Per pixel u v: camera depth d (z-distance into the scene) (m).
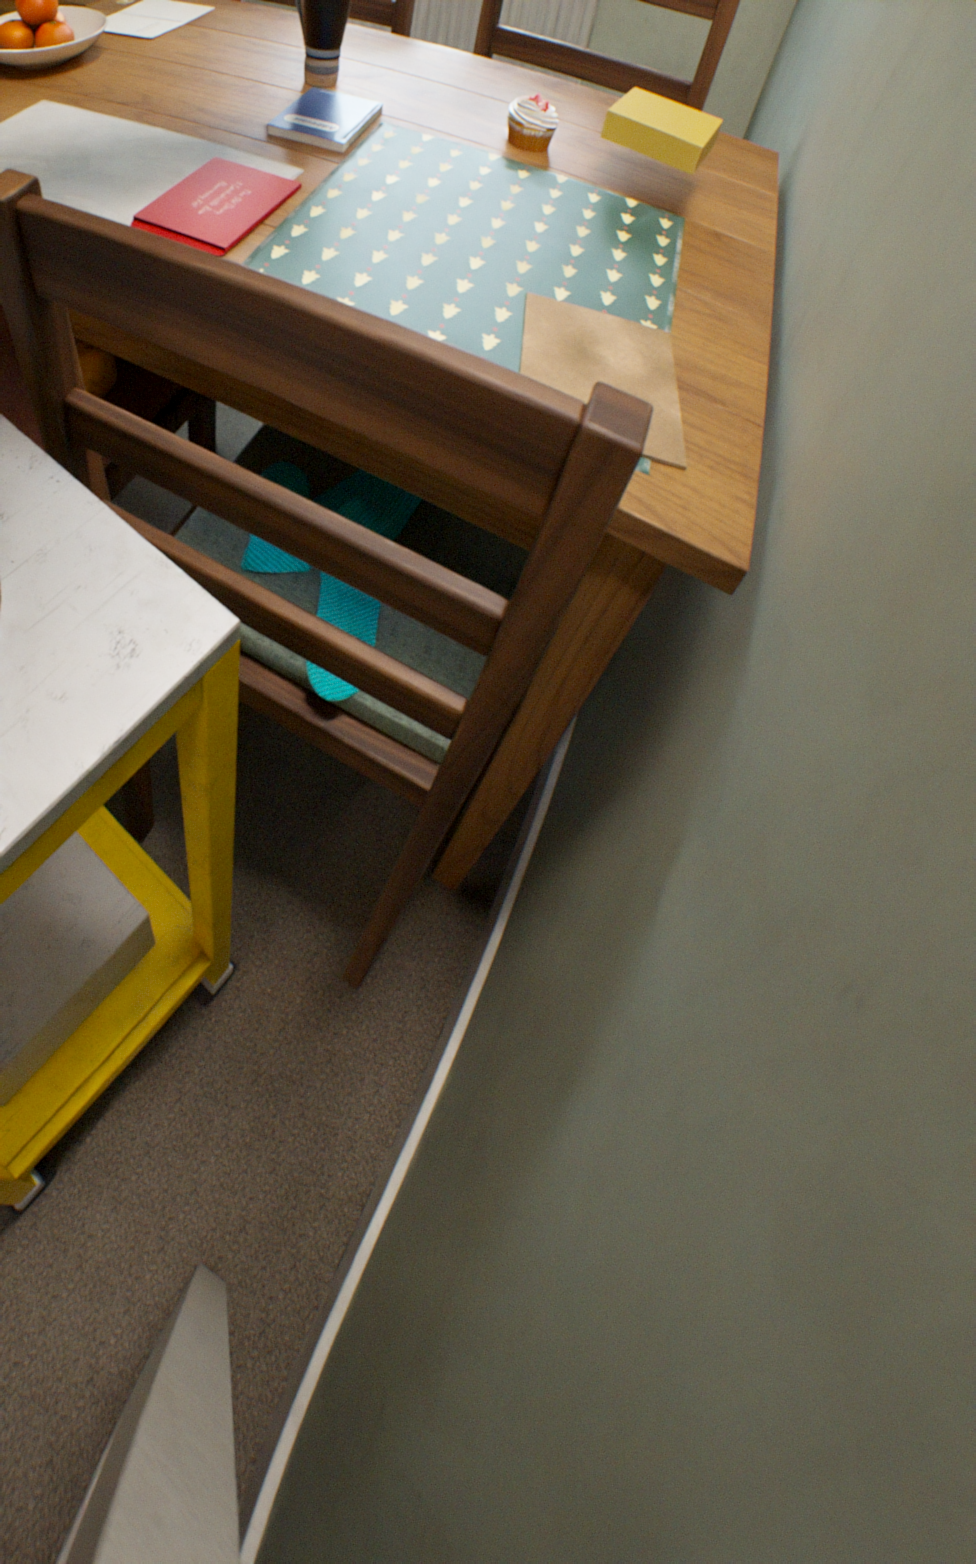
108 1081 0.772
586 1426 0.255
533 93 1.034
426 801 0.648
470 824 0.951
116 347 0.820
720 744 0.464
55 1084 0.746
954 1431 0.148
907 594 0.293
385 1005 0.991
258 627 0.634
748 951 0.307
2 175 0.462
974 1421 0.145
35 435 0.985
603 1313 0.277
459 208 0.792
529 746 0.790
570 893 0.699
